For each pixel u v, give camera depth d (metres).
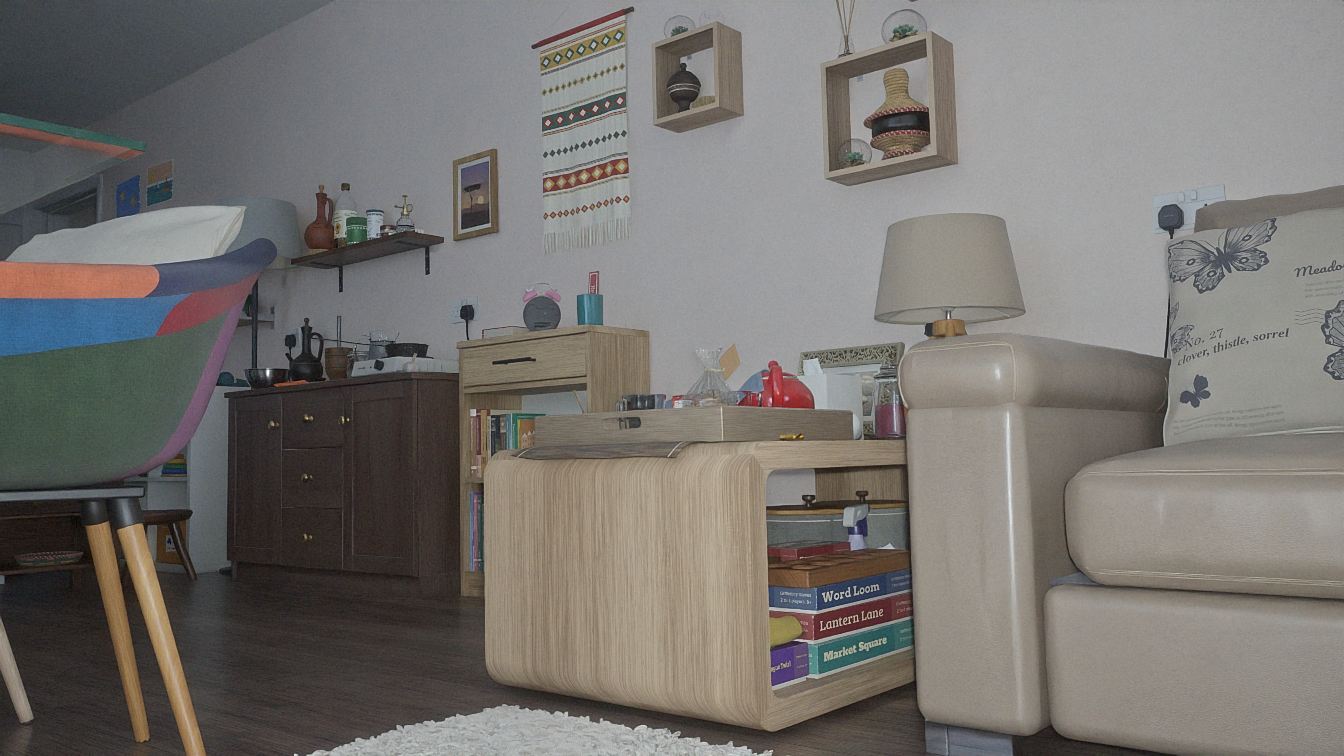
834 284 2.946
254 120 5.015
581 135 3.593
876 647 1.941
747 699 1.610
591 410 3.141
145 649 2.597
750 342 3.120
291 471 3.908
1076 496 1.397
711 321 3.216
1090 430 1.656
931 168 2.766
